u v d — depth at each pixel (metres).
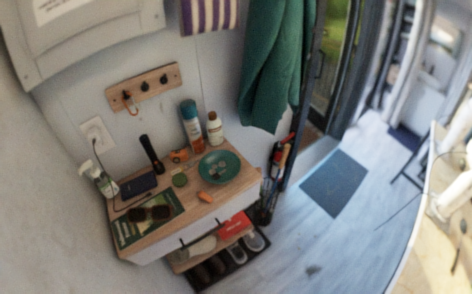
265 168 1.131
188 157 0.597
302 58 0.475
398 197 1.268
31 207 0.144
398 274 0.299
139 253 0.385
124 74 0.371
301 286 0.895
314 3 0.345
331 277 0.907
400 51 1.891
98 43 0.234
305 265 1.000
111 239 0.389
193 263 0.732
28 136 0.186
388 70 2.007
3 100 0.114
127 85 0.378
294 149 1.088
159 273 0.576
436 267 0.252
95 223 0.350
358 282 0.834
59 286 0.117
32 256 0.099
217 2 0.281
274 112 0.510
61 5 0.139
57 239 0.177
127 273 0.355
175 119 0.548
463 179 0.276
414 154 1.079
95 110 0.366
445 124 1.082
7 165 0.112
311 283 0.901
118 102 0.385
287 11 0.332
